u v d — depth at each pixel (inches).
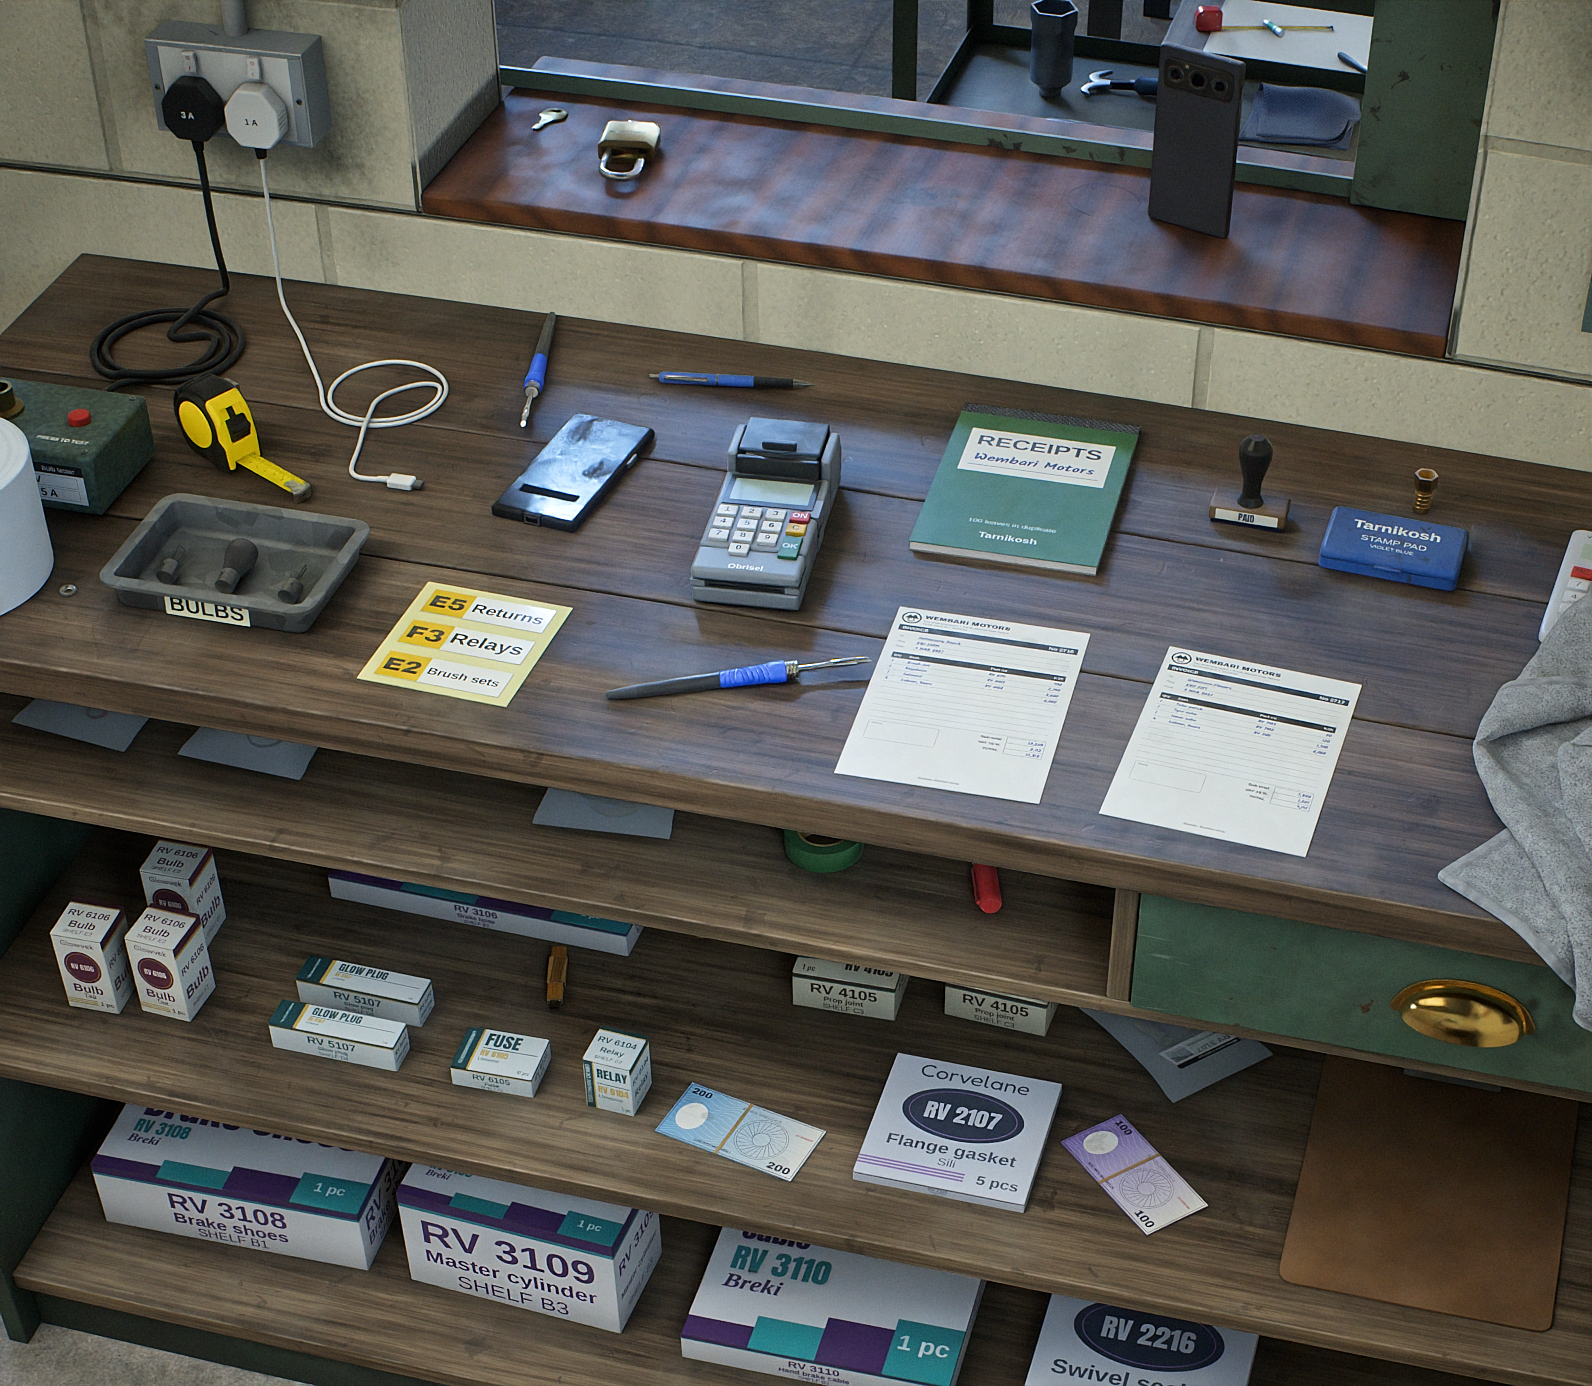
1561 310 86.01
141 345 92.76
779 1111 94.74
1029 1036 97.78
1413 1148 94.25
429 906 100.93
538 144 95.58
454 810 85.52
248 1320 103.21
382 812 85.36
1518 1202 92.59
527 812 85.55
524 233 93.10
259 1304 103.79
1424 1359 88.14
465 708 78.56
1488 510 87.63
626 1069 92.72
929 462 88.53
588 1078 93.62
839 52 192.93
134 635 80.71
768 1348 101.38
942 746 77.88
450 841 84.45
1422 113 90.83
